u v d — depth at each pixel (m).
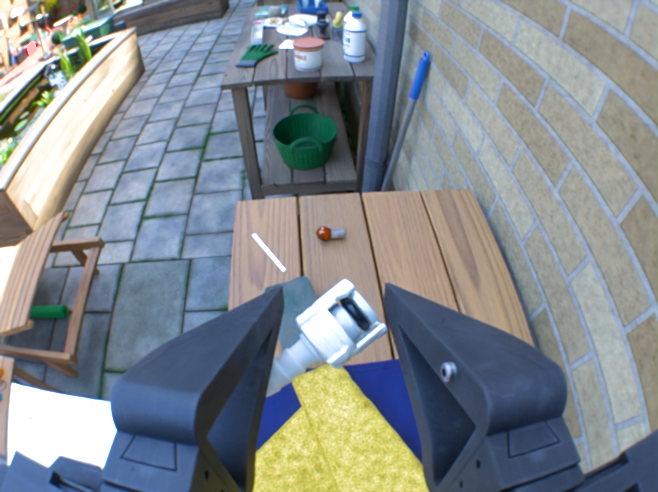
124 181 1.964
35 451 0.342
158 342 1.351
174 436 0.052
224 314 0.096
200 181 1.942
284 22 1.443
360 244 0.555
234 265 0.528
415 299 0.107
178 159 2.075
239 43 1.350
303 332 0.111
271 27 1.466
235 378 0.075
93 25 2.546
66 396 0.419
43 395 0.410
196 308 1.458
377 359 0.443
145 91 2.730
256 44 1.327
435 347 0.080
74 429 0.387
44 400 0.405
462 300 0.495
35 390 0.412
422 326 0.089
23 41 5.093
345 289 0.115
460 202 0.617
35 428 0.369
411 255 0.544
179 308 1.455
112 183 1.957
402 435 0.380
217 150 2.118
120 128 2.358
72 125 1.868
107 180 1.978
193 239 1.688
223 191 1.895
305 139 1.429
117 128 2.363
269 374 0.108
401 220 0.587
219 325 0.088
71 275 1.531
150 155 2.115
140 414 0.052
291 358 0.113
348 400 0.392
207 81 2.751
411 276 0.521
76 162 1.971
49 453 0.349
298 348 0.115
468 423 0.084
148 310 1.440
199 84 2.723
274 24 1.497
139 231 1.715
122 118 2.465
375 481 0.336
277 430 0.383
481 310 0.485
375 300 0.496
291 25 1.426
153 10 3.720
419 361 0.102
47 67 2.510
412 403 0.099
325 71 1.138
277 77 1.109
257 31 1.444
